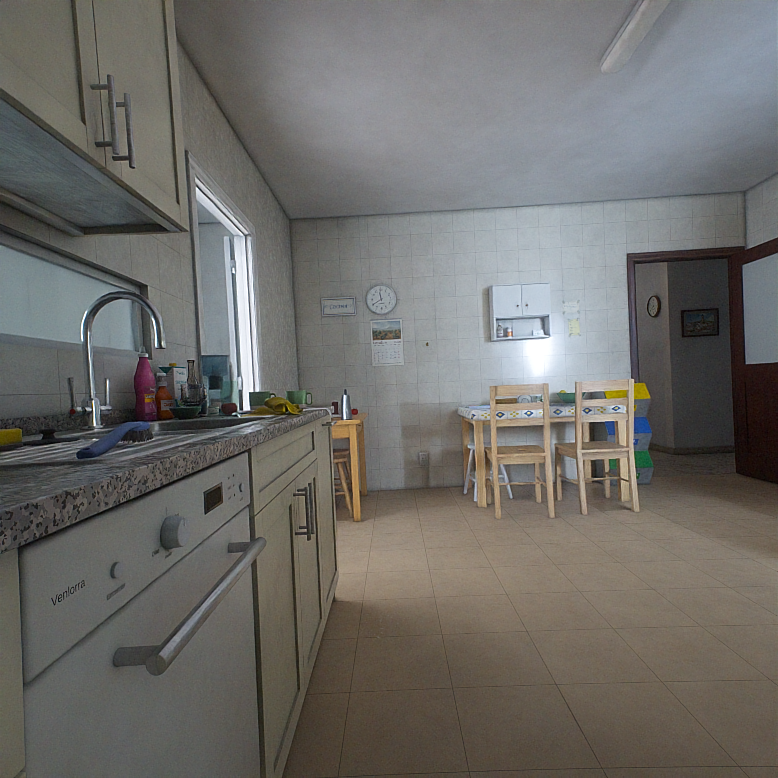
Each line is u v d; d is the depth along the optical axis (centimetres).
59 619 42.7
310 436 171.8
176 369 181.3
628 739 131.8
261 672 99.2
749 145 358.9
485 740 133.2
